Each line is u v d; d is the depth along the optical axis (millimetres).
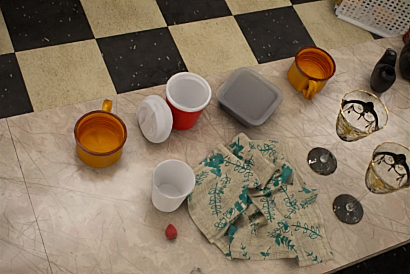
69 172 1088
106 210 1068
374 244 1167
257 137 1231
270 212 1101
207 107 1239
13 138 1096
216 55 2307
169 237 1052
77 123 1072
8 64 2057
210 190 1137
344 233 1163
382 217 1204
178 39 2302
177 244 1067
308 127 1277
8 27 2137
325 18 2564
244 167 1147
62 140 1118
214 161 1169
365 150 1282
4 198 1033
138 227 1066
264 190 1144
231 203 1103
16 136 1099
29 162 1079
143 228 1067
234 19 2429
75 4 2267
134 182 1110
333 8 2609
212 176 1142
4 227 1007
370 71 1408
